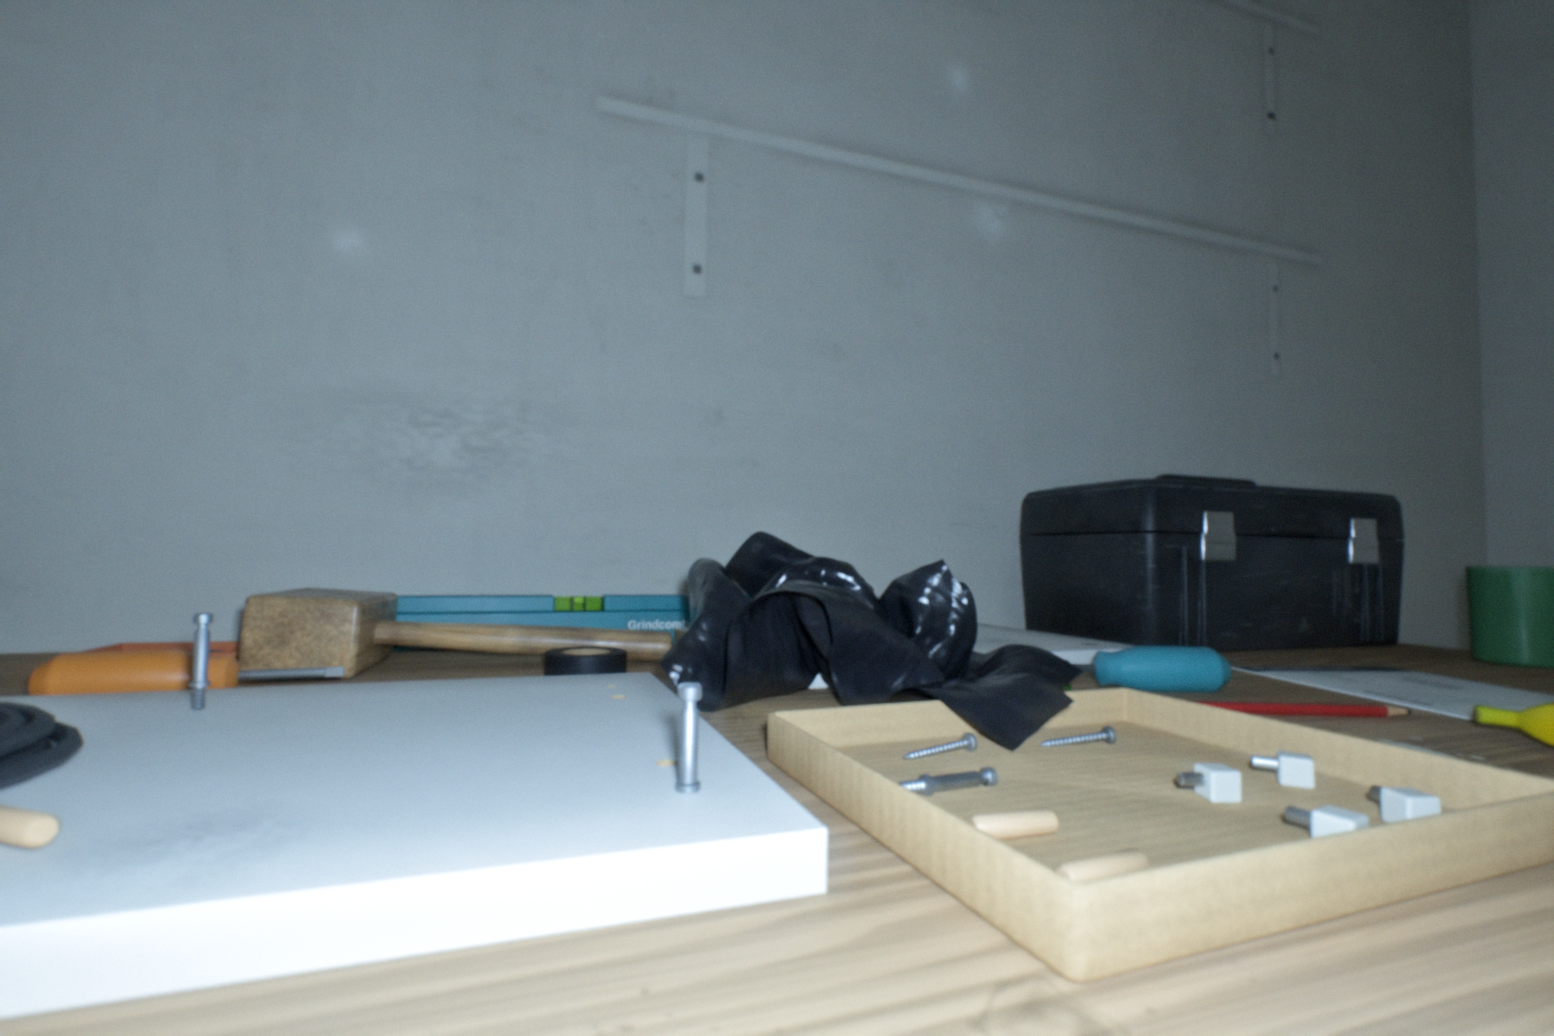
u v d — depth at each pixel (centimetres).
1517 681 60.6
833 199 93.0
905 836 22.6
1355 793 29.0
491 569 77.6
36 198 66.0
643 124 85.1
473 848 18.8
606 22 84.1
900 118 96.8
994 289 100.7
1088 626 81.4
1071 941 16.3
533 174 80.7
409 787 23.5
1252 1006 15.7
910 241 96.5
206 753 27.0
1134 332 108.9
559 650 55.5
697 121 87.3
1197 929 17.5
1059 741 35.5
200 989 15.6
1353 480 123.8
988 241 100.7
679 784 23.5
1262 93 120.3
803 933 18.4
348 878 17.0
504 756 27.2
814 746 28.9
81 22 67.6
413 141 76.7
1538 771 34.0
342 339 73.7
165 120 69.5
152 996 15.4
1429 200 133.9
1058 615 85.8
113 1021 14.5
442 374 76.7
